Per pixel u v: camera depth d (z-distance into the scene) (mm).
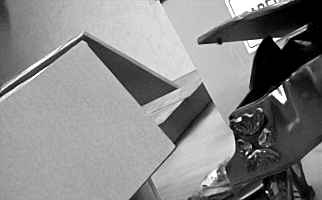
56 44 1170
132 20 1030
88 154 403
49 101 412
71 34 1134
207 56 623
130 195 400
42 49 1200
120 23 1049
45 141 395
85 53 446
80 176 392
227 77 619
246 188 449
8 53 1271
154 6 990
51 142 397
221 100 640
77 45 447
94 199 388
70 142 402
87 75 437
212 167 590
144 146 425
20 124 394
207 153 636
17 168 377
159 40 1012
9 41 1253
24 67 1257
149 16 1005
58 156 393
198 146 676
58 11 1130
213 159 608
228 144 619
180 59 1001
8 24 1233
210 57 621
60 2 1118
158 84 512
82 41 451
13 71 1284
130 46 1056
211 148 642
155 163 421
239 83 613
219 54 612
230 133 645
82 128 412
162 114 753
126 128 427
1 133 385
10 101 400
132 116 434
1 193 365
